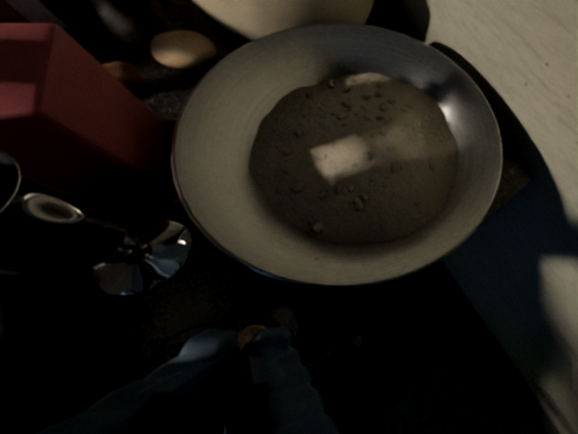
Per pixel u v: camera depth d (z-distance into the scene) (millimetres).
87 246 151
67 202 139
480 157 340
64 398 170
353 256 244
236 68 274
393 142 315
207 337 111
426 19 452
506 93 389
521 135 403
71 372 179
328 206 271
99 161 189
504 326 791
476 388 897
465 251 766
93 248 155
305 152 287
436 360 899
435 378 874
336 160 288
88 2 296
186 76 305
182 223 238
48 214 128
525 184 391
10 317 182
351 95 345
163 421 84
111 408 80
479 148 348
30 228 122
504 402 903
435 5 421
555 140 360
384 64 385
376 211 281
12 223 115
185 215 241
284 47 312
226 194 228
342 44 354
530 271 551
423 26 466
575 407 669
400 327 913
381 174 293
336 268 221
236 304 223
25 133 152
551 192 408
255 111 291
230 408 106
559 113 337
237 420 92
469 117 373
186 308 212
